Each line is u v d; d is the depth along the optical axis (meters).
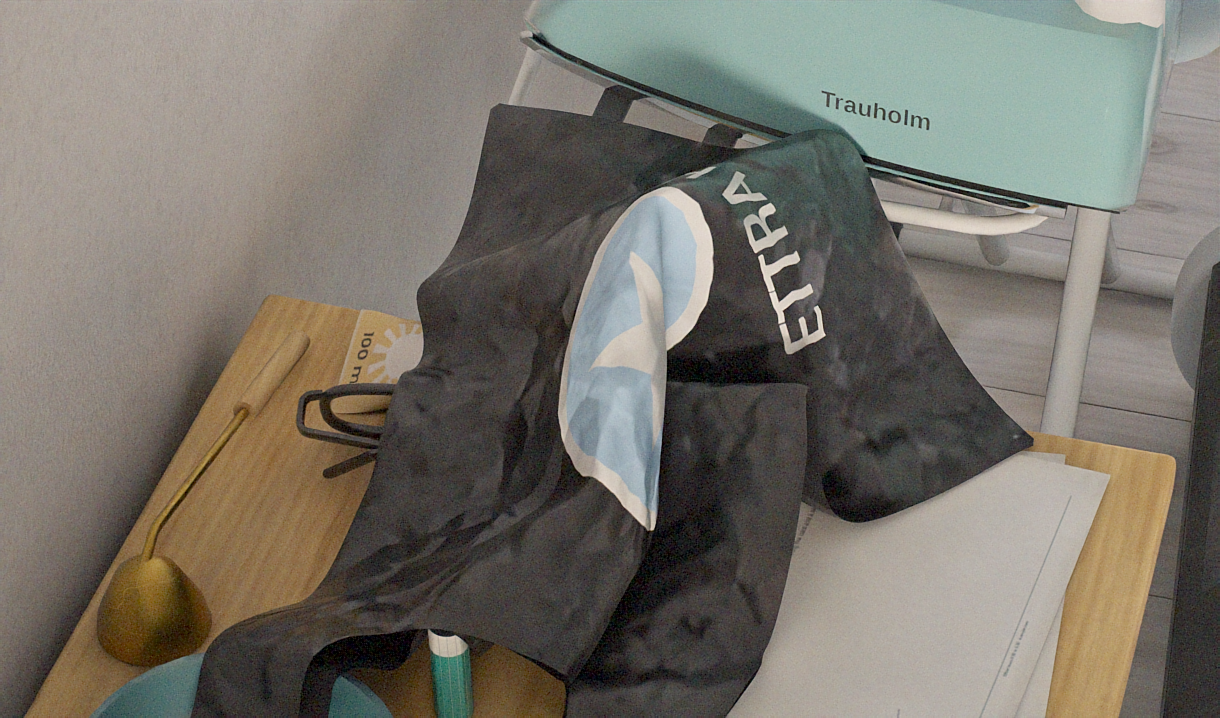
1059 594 1.233
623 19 1.364
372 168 1.562
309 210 1.480
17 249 1.167
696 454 1.249
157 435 1.336
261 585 1.247
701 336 1.271
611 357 1.206
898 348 1.309
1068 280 2.008
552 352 1.262
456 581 1.173
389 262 1.613
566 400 1.225
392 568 1.226
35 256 1.184
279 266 1.452
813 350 1.271
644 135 1.357
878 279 1.303
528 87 1.397
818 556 1.253
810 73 1.325
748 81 1.342
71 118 1.196
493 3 1.719
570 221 1.337
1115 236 2.628
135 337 1.294
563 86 1.889
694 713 1.171
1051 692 1.198
